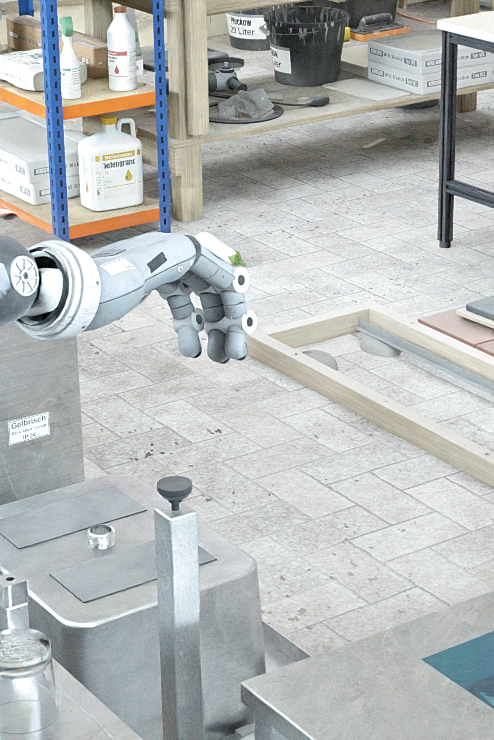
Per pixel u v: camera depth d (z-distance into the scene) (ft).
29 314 5.404
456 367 15.443
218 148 22.426
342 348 16.324
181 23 18.954
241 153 22.204
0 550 10.528
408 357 16.104
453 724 7.175
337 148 22.342
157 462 14.206
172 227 19.582
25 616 7.355
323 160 21.867
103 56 19.151
